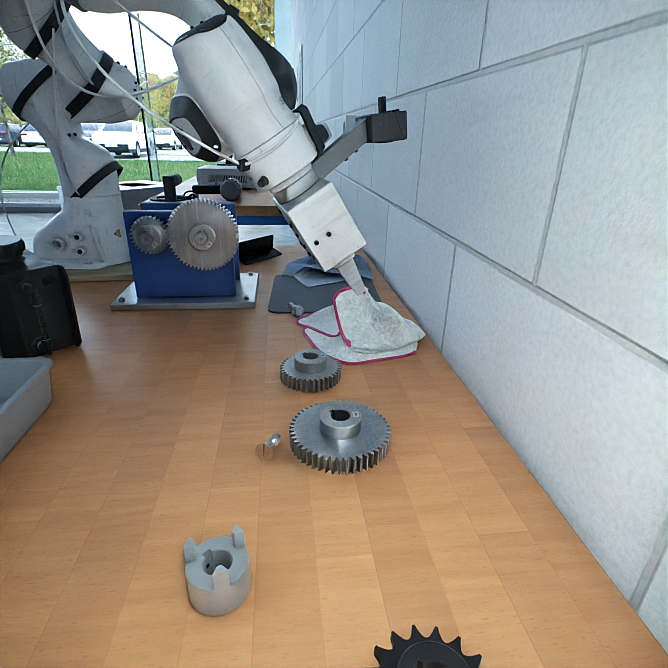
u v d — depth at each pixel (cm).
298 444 41.1
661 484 28.5
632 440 30.7
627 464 31.3
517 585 30.3
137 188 252.1
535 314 42.1
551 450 40.1
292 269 99.2
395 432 45.8
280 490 37.9
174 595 29.1
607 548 33.4
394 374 57.0
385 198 99.6
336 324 70.3
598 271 33.6
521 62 43.2
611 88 31.8
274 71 57.0
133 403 49.5
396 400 51.4
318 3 233.3
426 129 71.1
